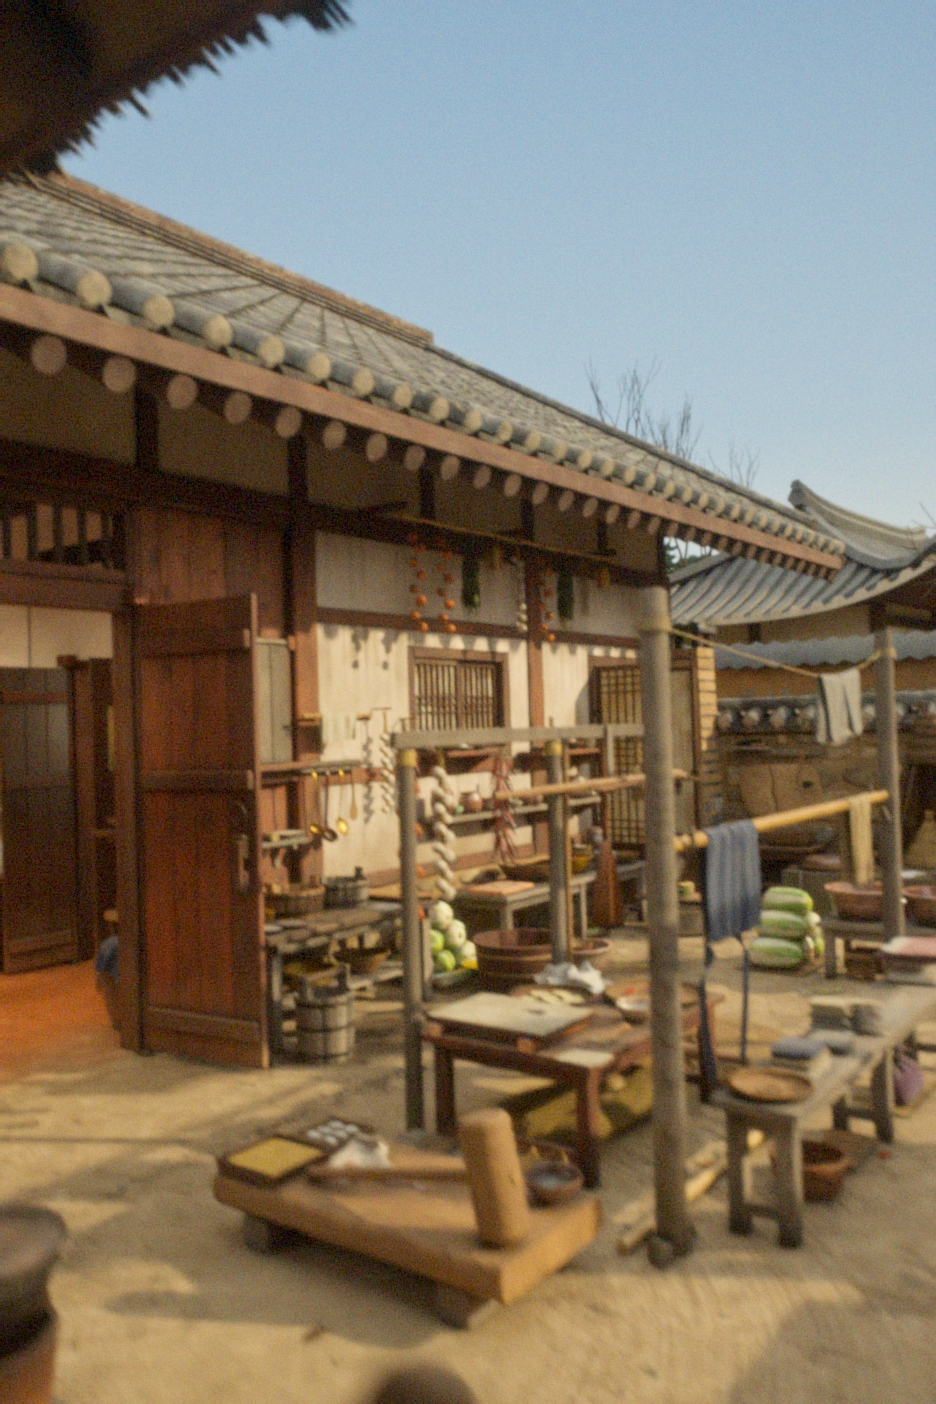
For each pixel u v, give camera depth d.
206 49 1.409
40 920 7.074
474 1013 3.894
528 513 8.070
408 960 3.917
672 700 9.298
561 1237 2.849
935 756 7.988
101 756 6.367
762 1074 3.328
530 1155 3.471
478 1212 2.738
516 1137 3.709
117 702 5.269
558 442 6.012
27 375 4.870
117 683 5.268
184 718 5.031
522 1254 2.707
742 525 8.127
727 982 6.227
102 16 1.418
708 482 10.136
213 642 4.891
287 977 5.518
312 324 6.801
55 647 7.504
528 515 8.069
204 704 4.965
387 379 4.971
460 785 7.289
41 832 7.102
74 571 5.004
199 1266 3.091
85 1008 6.053
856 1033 3.776
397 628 6.808
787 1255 3.057
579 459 6.229
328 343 5.934
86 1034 5.525
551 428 7.030
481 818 7.038
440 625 7.150
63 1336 2.751
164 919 5.094
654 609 3.102
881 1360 2.548
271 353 4.322
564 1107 4.080
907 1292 2.844
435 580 7.148
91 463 5.073
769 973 6.403
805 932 6.480
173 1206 3.488
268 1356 2.637
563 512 8.518
